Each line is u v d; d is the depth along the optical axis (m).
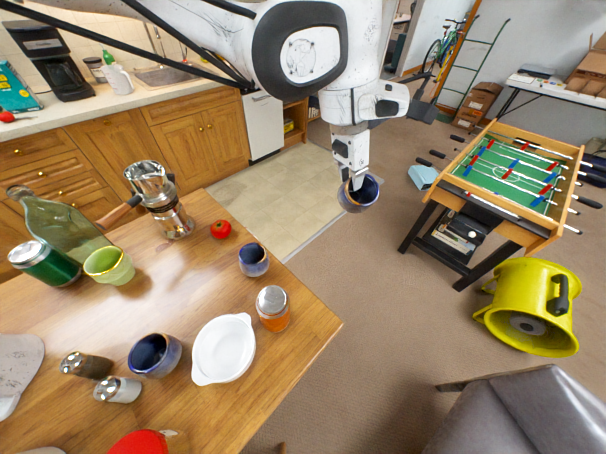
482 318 1.452
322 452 1.026
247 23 0.241
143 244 0.632
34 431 0.377
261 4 0.236
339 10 0.227
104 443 0.371
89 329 0.483
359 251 1.766
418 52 4.732
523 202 1.225
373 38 0.261
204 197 0.767
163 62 0.227
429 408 1.143
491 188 1.297
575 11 2.348
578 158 1.349
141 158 1.583
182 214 0.621
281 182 2.296
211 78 0.253
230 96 1.793
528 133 1.555
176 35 0.200
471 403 0.834
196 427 0.387
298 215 1.999
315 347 0.475
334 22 0.223
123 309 0.513
